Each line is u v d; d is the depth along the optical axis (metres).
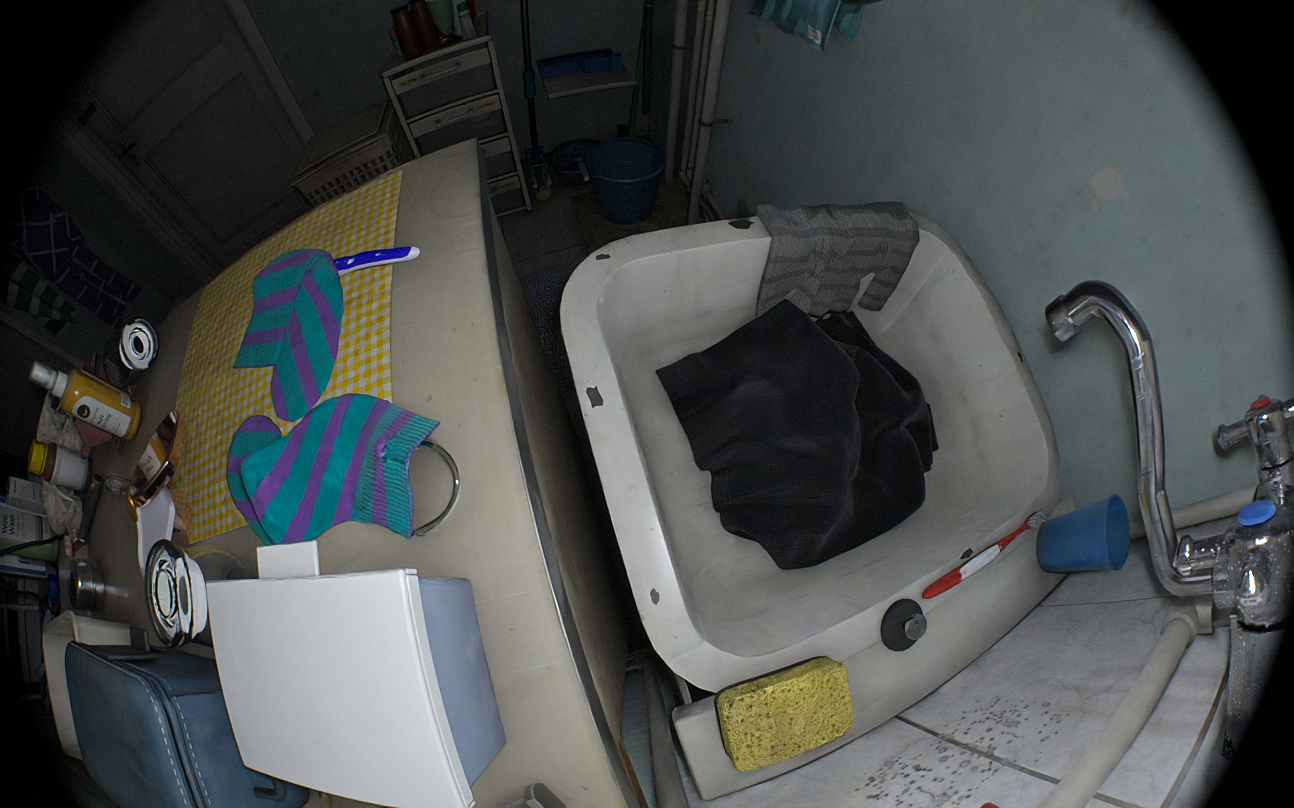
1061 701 0.132
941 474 0.478
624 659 0.506
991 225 0.353
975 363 0.406
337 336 0.247
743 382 0.489
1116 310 0.095
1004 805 0.093
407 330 0.251
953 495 0.455
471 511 0.218
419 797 0.106
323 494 0.215
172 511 0.179
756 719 0.230
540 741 0.183
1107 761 0.057
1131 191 0.138
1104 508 0.201
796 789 0.215
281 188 1.106
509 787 0.173
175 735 0.073
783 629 0.307
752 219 0.381
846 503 0.423
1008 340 0.355
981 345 0.390
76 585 0.124
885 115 0.435
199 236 0.986
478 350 0.246
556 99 1.255
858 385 0.464
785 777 0.237
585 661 0.226
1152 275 0.151
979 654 0.261
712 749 0.249
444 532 0.215
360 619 0.127
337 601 0.128
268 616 0.123
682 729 0.255
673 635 0.275
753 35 0.605
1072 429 0.313
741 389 0.478
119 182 0.433
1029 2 0.114
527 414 0.318
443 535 0.214
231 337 0.253
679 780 0.260
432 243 0.273
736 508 0.455
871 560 0.397
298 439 0.225
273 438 0.225
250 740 0.101
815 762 0.242
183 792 0.058
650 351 0.494
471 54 0.726
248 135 0.788
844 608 0.299
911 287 0.470
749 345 0.498
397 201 0.289
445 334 0.249
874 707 0.255
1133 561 0.187
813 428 0.439
